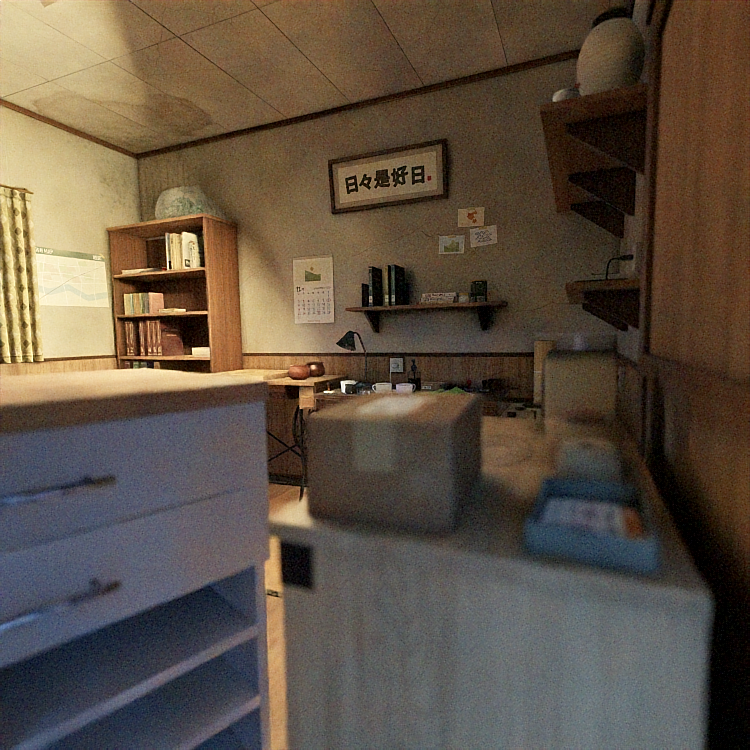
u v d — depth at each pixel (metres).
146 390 0.747
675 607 0.380
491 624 0.451
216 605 0.998
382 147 2.775
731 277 0.518
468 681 0.465
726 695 0.501
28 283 2.843
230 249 3.180
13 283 2.721
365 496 0.521
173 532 0.777
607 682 0.414
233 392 0.826
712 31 0.626
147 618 0.958
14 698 0.754
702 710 0.387
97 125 3.051
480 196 2.577
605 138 1.338
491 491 0.623
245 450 0.863
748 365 0.460
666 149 0.941
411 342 2.811
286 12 2.019
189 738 0.846
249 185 3.169
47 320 2.972
